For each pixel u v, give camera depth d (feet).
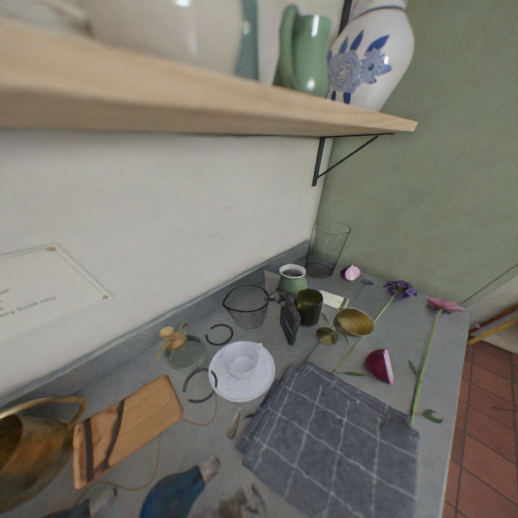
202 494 0.856
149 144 0.864
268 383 1.236
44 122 0.491
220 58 0.480
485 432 2.788
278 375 1.294
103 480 0.899
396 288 1.865
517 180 1.238
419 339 1.506
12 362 0.947
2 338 0.862
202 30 0.420
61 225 0.803
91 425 1.048
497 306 3.573
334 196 2.108
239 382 1.244
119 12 0.383
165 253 1.215
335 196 2.101
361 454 0.893
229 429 1.048
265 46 0.980
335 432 0.964
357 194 1.937
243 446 0.945
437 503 0.819
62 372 1.101
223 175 1.206
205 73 0.355
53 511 0.825
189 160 1.018
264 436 0.955
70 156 0.718
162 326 1.459
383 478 0.827
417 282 2.049
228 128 0.764
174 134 0.909
